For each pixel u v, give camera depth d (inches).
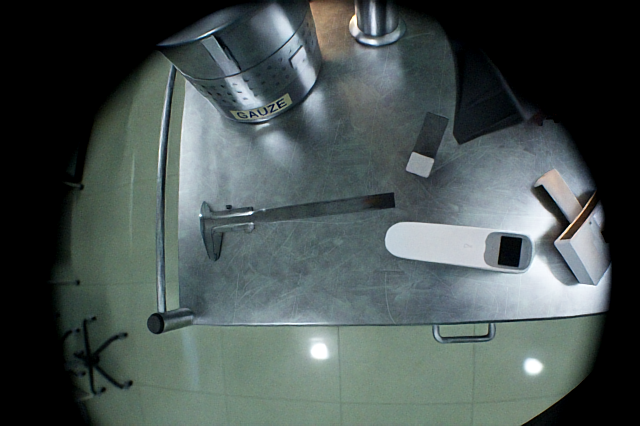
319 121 11.22
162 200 10.73
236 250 11.86
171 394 50.98
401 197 10.60
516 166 9.76
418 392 42.53
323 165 11.18
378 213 10.76
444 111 10.28
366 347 44.12
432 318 10.35
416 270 10.48
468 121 6.91
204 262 12.14
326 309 11.11
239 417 48.20
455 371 41.52
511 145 9.79
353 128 10.96
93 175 55.91
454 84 10.19
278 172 11.53
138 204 52.79
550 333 38.74
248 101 10.00
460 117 7.05
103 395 54.88
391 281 10.65
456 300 10.19
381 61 10.75
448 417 41.58
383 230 10.72
